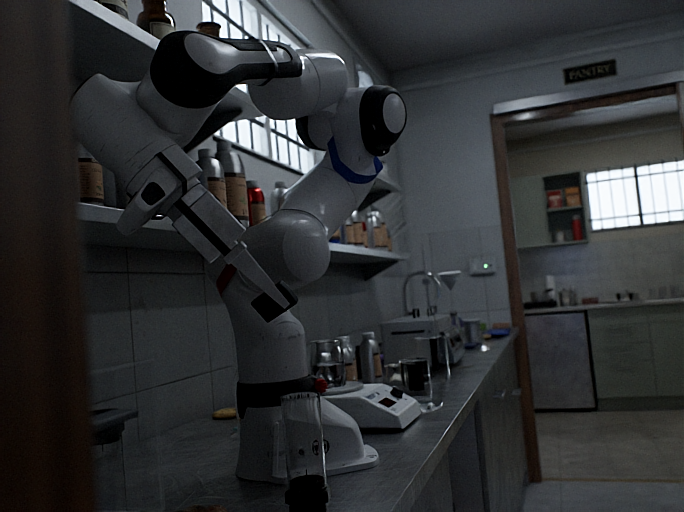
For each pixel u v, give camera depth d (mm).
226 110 1497
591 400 5210
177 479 960
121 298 1272
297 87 942
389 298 3329
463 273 3724
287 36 2399
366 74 3289
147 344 1336
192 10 1670
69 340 178
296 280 910
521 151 6040
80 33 1027
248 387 938
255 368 937
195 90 753
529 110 3618
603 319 5206
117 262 1272
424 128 3833
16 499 156
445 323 2175
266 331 940
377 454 970
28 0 177
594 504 3129
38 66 178
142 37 1085
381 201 3338
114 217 963
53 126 181
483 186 3700
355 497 801
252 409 938
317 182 1046
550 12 3245
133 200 723
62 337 176
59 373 174
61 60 187
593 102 3501
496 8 3141
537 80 3615
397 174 3837
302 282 917
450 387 1610
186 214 773
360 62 3233
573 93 3483
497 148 3673
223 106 1465
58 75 186
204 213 777
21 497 157
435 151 3805
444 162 3784
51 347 172
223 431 1299
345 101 1086
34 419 164
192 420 1459
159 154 755
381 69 3729
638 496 3186
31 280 168
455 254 3743
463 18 3225
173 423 1394
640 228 5675
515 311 3608
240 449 956
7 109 166
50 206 177
